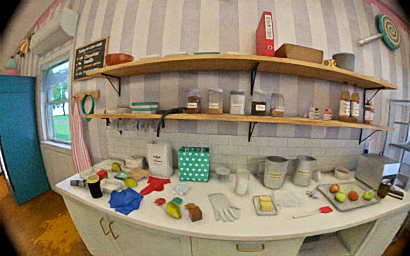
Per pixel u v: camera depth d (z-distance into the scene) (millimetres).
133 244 625
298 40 874
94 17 1027
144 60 777
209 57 733
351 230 594
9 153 917
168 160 1006
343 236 645
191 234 525
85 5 1011
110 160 1198
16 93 995
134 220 557
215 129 1070
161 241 582
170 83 1054
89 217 649
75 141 1229
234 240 529
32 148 1320
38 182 1364
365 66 800
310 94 934
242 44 941
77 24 1063
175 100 1071
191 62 812
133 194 735
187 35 976
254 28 906
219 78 1005
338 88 887
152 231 580
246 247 528
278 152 1031
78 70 1125
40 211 1076
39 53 1114
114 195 671
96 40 1047
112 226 626
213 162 1106
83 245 924
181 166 943
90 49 1070
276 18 865
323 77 834
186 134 1095
